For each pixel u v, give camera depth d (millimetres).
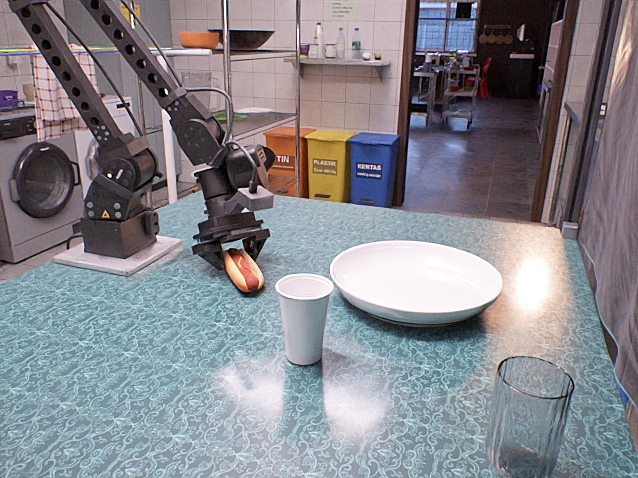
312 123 4383
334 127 4333
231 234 892
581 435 556
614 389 630
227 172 913
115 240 929
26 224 3168
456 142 7099
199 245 896
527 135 7722
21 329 733
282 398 604
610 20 990
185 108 871
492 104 11307
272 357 681
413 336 735
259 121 2593
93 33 3963
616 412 591
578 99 3696
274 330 743
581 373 660
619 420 579
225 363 666
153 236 991
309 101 4330
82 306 798
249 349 697
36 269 918
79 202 3553
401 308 790
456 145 6900
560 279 918
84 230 946
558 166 3811
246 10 4252
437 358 685
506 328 759
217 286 869
